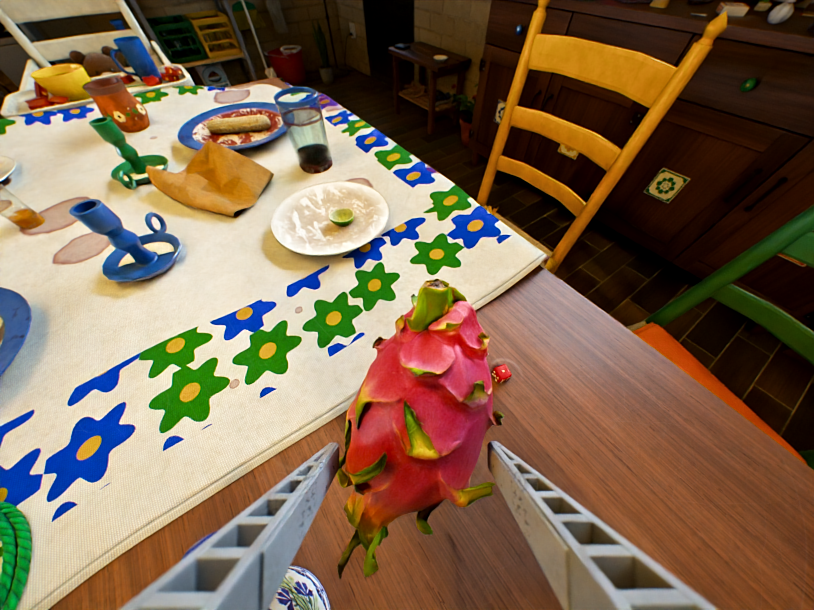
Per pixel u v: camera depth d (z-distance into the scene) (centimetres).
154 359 32.6
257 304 37.1
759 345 115.8
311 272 40.3
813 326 112.8
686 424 27.9
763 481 25.1
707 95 93.7
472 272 39.0
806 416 99.5
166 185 48.2
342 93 285.2
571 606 6.6
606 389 30.0
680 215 116.1
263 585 6.7
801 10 92.4
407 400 11.1
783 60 79.2
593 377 30.8
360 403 11.8
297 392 30.1
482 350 12.4
